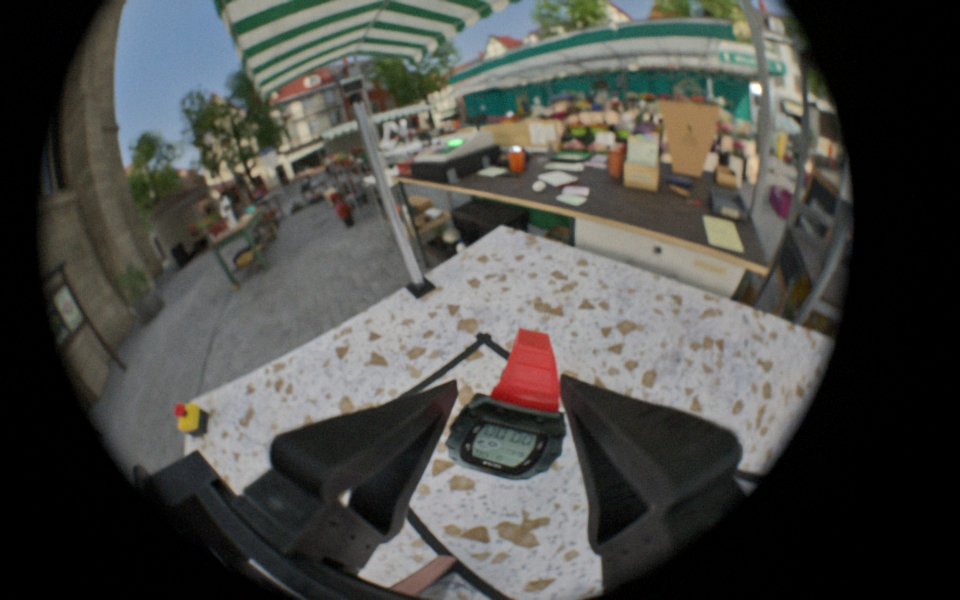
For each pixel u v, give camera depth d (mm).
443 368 354
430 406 62
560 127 4496
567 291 436
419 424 54
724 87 2317
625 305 347
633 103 3347
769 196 891
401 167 1620
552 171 944
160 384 725
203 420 189
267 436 220
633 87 5047
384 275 2108
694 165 540
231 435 194
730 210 298
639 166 569
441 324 452
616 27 1898
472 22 1537
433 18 1535
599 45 3079
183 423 135
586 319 358
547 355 80
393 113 12174
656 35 1495
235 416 241
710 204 385
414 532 99
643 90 4821
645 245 442
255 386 329
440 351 390
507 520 104
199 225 5370
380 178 440
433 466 196
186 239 6081
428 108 12397
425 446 55
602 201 594
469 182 1063
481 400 61
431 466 197
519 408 56
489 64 4194
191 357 1218
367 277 2139
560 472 147
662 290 331
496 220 1626
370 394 323
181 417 145
